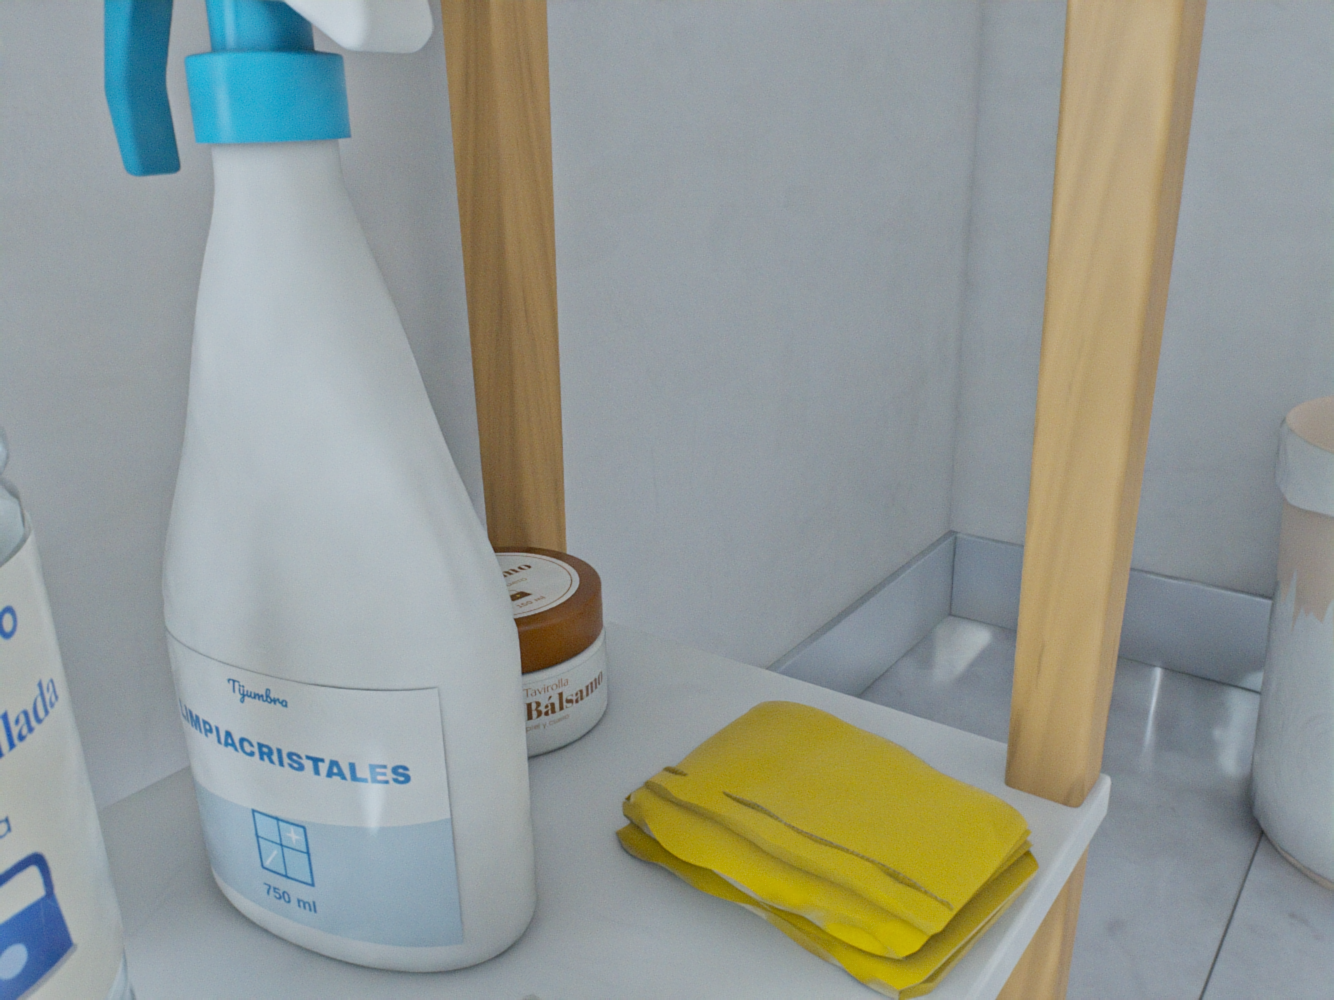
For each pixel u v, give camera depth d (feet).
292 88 0.780
